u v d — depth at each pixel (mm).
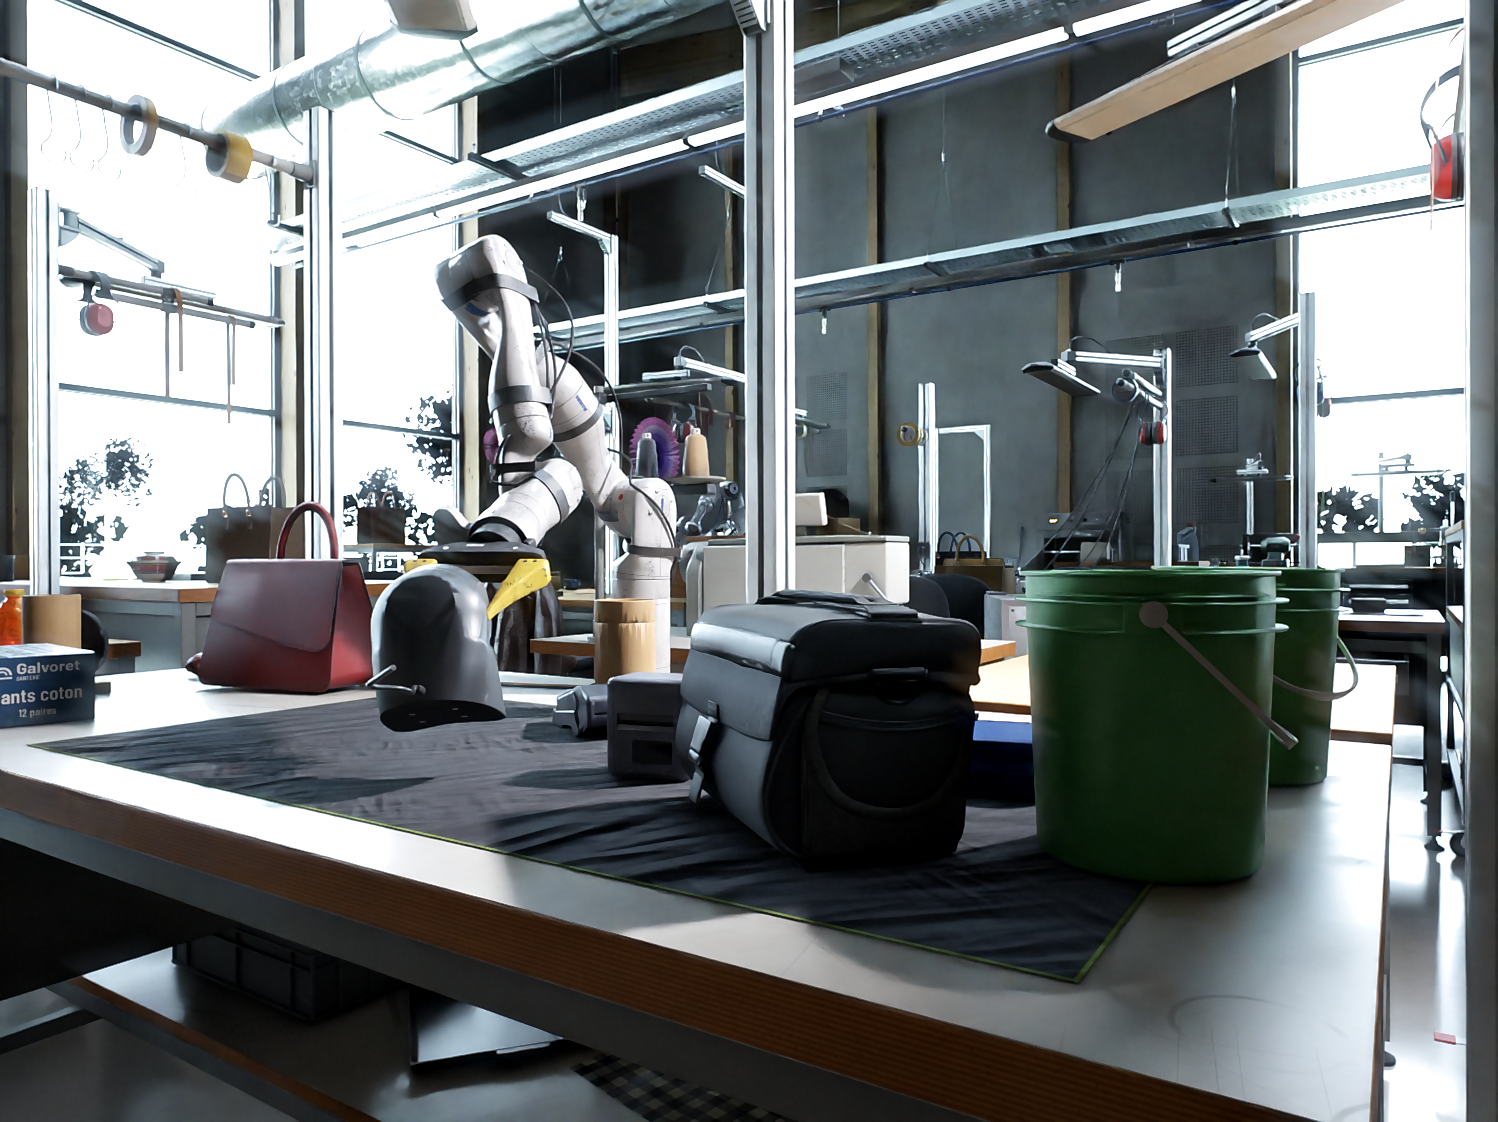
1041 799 703
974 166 9768
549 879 658
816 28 10576
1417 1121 1712
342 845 738
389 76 5952
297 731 1228
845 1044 481
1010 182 9571
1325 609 912
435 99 6027
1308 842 737
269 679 1608
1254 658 639
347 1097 1245
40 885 1223
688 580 2462
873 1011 472
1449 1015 2108
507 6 5339
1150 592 630
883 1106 486
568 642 2346
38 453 3040
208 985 1575
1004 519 9618
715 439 11492
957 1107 449
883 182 10308
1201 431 8650
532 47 5458
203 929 1390
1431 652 3301
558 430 1449
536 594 4641
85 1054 1962
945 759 687
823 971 509
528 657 4676
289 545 3268
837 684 669
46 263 3074
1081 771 661
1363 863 686
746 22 1570
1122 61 8999
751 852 712
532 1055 1349
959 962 520
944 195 9941
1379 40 7953
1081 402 9212
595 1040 589
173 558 3561
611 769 958
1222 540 8371
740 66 11112
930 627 684
